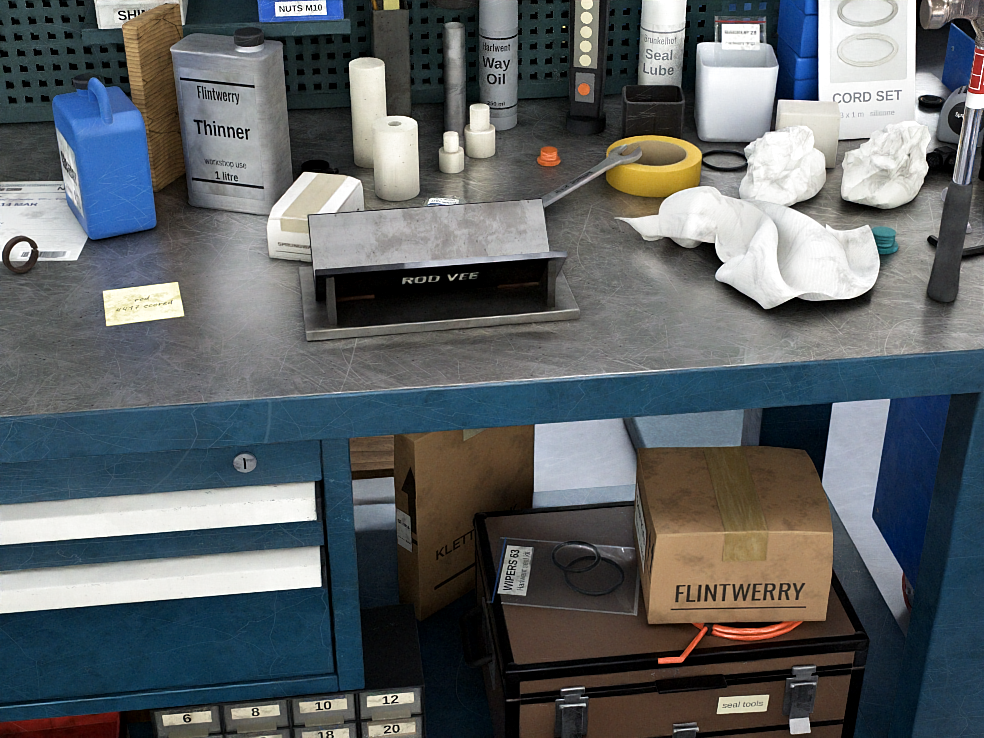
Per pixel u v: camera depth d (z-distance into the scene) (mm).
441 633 2020
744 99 1825
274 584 1460
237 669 1542
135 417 1334
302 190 1615
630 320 1467
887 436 2371
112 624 1491
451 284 1480
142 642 1508
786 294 1456
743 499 1682
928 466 2212
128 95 1941
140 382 1367
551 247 1607
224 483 1419
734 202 1561
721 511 1663
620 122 1874
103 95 1556
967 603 1625
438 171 1784
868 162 1668
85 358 1405
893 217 1671
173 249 1604
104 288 1527
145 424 1339
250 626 1515
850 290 1493
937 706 1702
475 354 1410
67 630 1487
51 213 1682
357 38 1919
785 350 1416
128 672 1525
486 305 1471
